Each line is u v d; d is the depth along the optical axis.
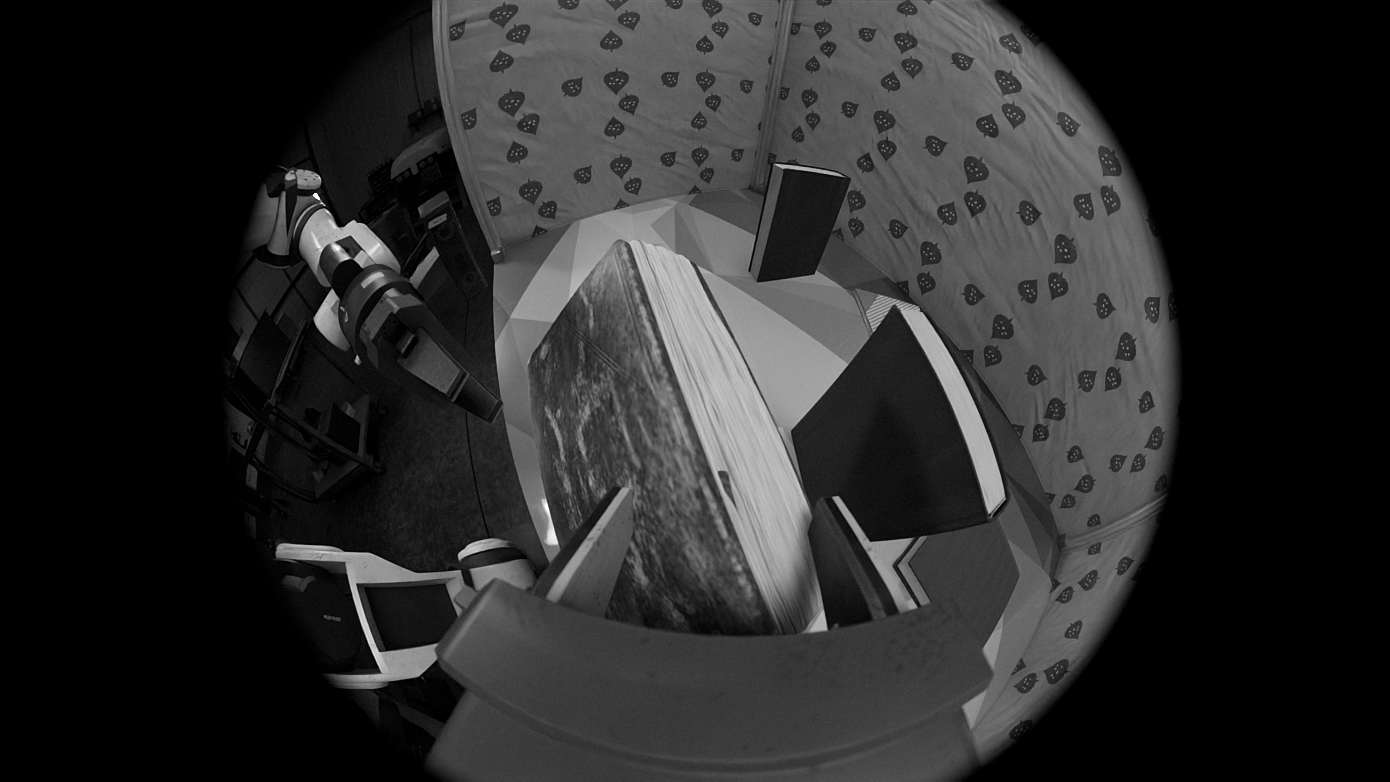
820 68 0.343
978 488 0.085
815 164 0.568
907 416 0.144
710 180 0.706
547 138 0.388
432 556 0.638
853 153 0.457
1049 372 0.245
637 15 0.205
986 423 0.106
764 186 0.748
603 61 0.288
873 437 0.179
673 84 0.404
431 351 0.116
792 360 0.398
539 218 0.538
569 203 0.554
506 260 0.513
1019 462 0.308
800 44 0.315
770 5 0.221
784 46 0.344
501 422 1.024
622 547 0.085
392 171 1.205
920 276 0.485
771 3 0.214
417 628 0.108
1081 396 0.167
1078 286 0.132
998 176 0.200
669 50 0.316
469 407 0.163
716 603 0.073
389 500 0.695
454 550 0.687
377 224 0.780
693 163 0.632
